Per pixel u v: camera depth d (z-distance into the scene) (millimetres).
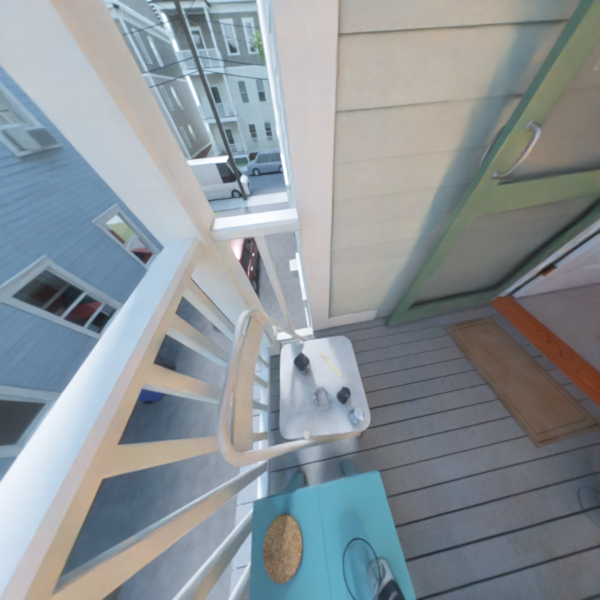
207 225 485
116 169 335
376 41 354
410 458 839
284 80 362
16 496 167
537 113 416
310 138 441
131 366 249
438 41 367
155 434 4169
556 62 352
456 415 937
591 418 894
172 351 5541
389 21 336
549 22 373
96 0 258
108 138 302
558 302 1358
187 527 322
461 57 389
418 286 929
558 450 829
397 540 388
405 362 1130
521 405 945
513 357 1107
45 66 240
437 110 454
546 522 700
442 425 913
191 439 366
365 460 843
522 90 448
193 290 454
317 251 728
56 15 215
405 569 364
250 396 483
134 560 233
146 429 4243
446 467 813
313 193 546
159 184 364
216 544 3089
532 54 404
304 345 768
